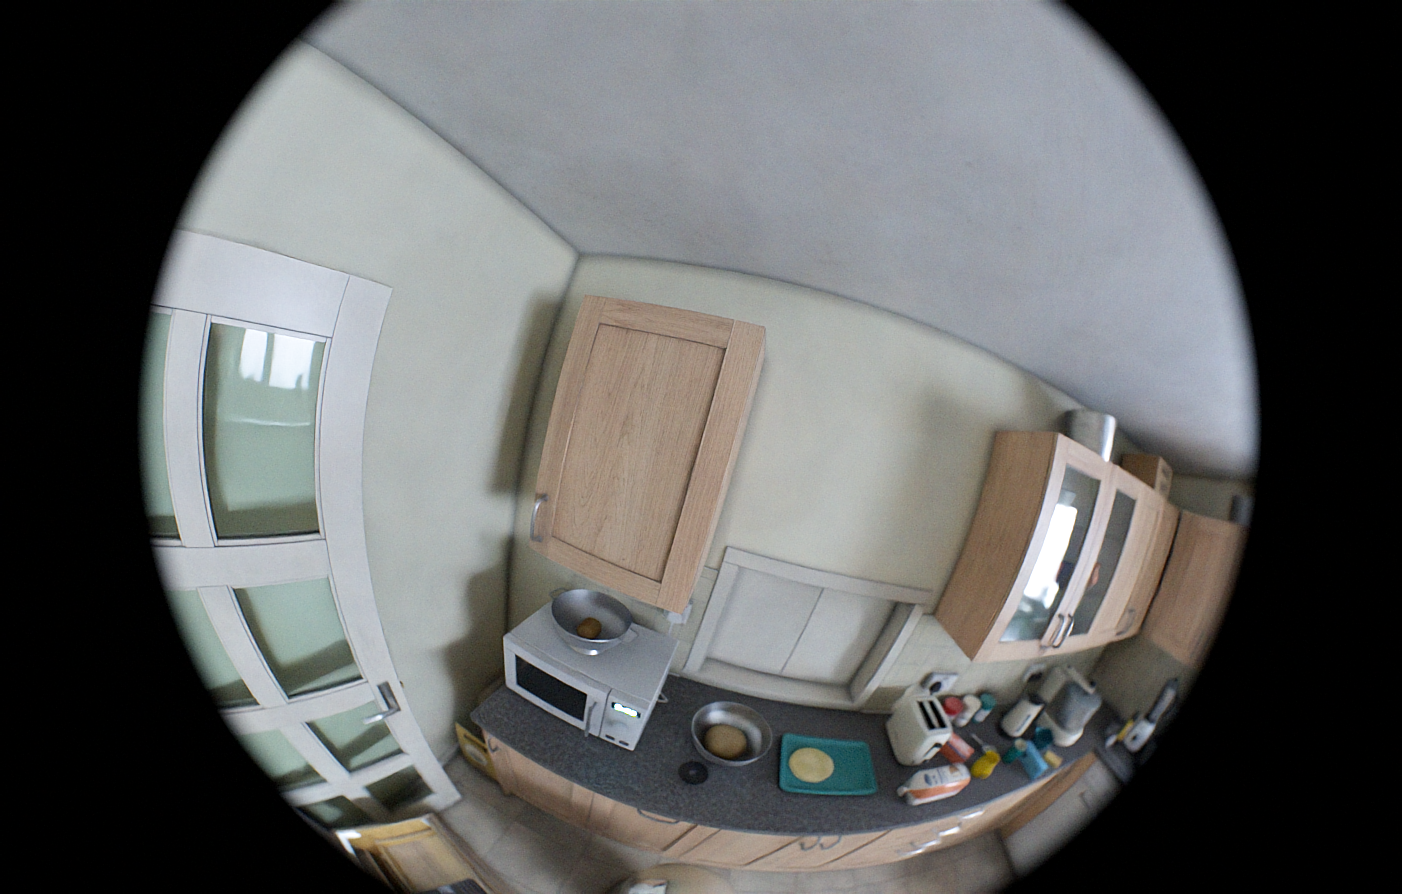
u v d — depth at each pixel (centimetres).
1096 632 39.0
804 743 72.7
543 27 17.1
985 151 22.4
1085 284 29.2
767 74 26.3
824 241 67.8
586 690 63.6
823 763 62.0
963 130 21.5
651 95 34.0
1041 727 38.0
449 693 76.4
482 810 44.1
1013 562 57.5
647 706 61.9
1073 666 58.7
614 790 45.8
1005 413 82.6
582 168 57.3
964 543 84.9
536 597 116.0
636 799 44.3
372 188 30.6
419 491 69.5
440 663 74.8
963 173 29.1
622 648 82.7
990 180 26.8
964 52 9.4
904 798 38.9
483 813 42.7
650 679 72.4
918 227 48.2
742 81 28.7
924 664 84.7
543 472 78.2
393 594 58.6
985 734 55.6
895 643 87.7
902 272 66.9
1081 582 45.8
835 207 53.6
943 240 47.8
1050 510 51.9
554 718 65.8
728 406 69.6
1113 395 49.8
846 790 48.6
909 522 90.0
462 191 54.0
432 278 57.8
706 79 29.4
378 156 27.3
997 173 24.6
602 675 68.8
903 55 14.9
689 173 55.4
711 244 86.5
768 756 66.9
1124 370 36.6
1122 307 23.6
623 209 75.2
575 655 73.1
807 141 38.2
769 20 16.5
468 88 26.3
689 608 99.0
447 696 74.9
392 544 59.8
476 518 95.7
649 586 72.7
